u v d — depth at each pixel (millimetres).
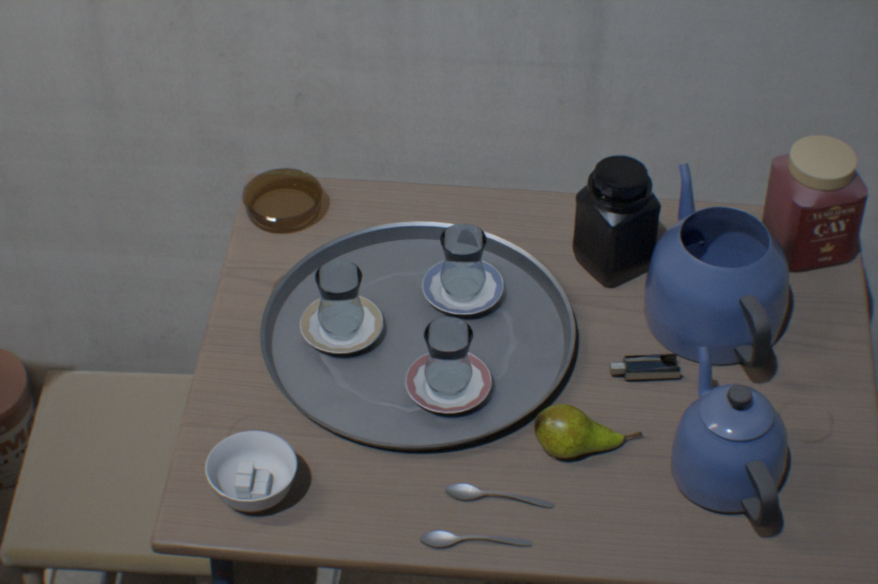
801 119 2122
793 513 1803
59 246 2404
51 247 2407
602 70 2100
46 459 2167
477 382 1922
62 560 2060
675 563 1758
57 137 2261
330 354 1967
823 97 2094
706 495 1782
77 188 2322
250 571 2436
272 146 2237
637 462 1856
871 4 1990
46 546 2068
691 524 1794
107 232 2376
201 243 2374
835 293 2041
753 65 2071
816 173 1985
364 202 2159
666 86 2108
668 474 1843
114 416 2220
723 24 2034
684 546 1774
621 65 2092
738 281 1890
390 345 1977
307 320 1986
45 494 2126
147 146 2257
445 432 1883
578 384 1938
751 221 1984
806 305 2026
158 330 2507
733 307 1895
